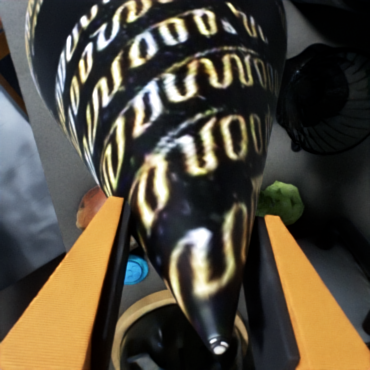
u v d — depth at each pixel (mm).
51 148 502
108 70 100
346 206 587
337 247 550
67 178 522
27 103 475
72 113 114
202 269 60
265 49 125
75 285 57
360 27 477
